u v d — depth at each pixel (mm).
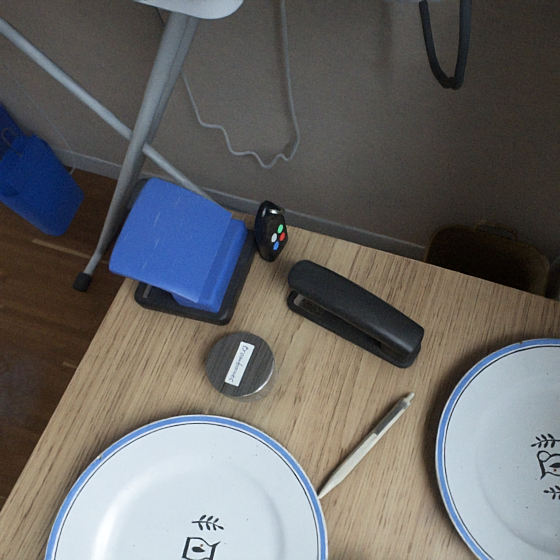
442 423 364
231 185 1219
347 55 753
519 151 826
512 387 381
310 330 413
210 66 863
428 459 379
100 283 1257
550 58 658
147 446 361
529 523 356
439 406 392
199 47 831
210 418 365
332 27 716
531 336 412
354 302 359
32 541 359
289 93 813
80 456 379
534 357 384
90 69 973
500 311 419
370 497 370
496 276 1153
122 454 358
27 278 1261
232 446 362
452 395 370
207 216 387
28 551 357
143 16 808
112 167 1305
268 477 356
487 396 376
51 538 337
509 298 423
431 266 433
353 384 398
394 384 398
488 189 940
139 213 365
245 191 1226
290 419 388
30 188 1143
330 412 390
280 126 955
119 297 423
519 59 673
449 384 398
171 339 410
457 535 361
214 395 395
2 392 1163
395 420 383
